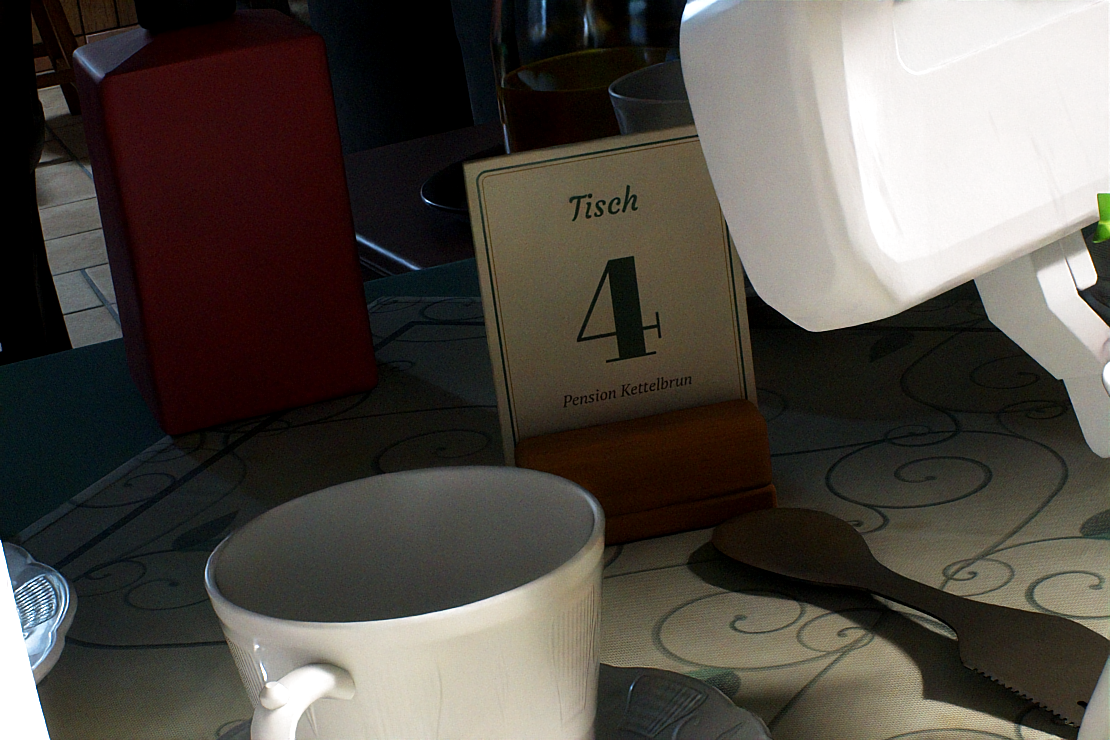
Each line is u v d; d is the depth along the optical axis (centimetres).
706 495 66.3
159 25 79.1
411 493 50.3
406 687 43.5
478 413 78.6
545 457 65.3
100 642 64.4
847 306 43.5
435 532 50.5
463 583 50.5
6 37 197.9
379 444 77.0
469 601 50.6
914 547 63.3
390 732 44.0
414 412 79.5
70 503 75.4
